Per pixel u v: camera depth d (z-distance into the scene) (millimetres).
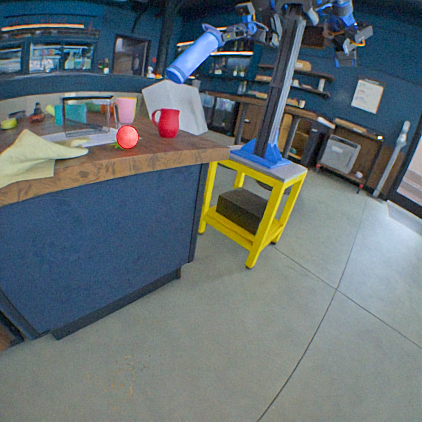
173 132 511
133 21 3359
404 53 1623
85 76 1812
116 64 7534
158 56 2966
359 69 2213
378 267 1094
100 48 3283
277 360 558
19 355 346
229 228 932
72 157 302
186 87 2494
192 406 404
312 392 463
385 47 1784
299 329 672
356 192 2536
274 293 813
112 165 328
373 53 1955
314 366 543
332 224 1486
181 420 365
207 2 3089
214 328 633
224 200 944
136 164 366
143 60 4269
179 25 4179
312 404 428
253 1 542
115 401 363
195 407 403
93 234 388
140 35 3713
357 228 1526
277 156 814
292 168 810
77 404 316
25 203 250
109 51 3472
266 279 877
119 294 539
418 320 721
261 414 403
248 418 391
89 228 374
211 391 450
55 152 259
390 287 938
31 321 330
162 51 2914
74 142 346
